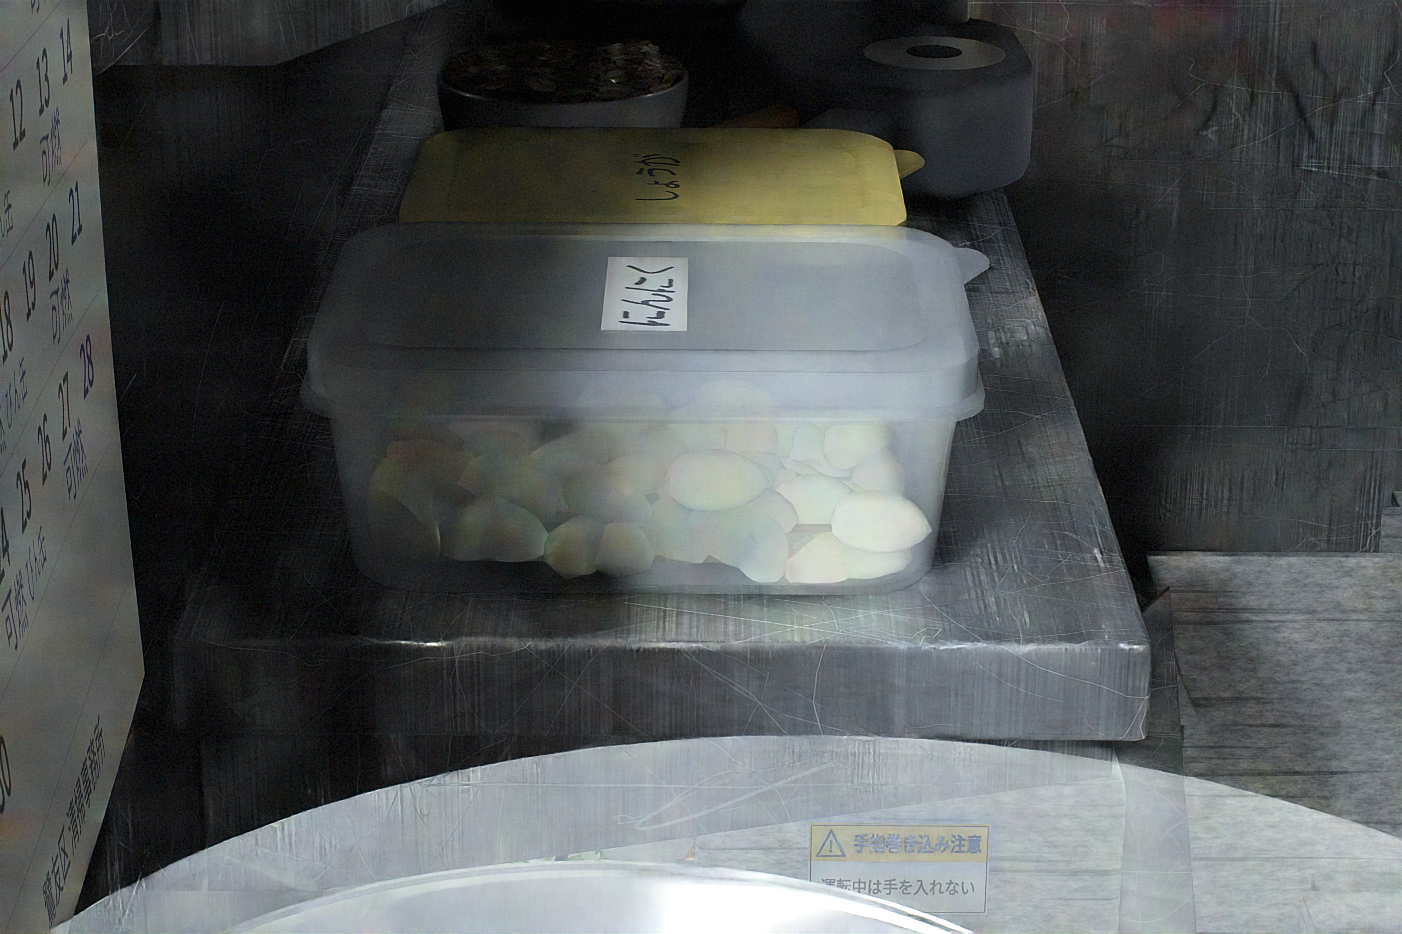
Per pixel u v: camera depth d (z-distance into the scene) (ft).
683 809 3.006
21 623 2.146
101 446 2.473
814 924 1.255
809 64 4.199
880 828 4.515
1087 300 6.056
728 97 4.670
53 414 2.298
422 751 2.984
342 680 2.814
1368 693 4.883
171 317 2.824
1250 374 6.109
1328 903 4.857
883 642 2.805
